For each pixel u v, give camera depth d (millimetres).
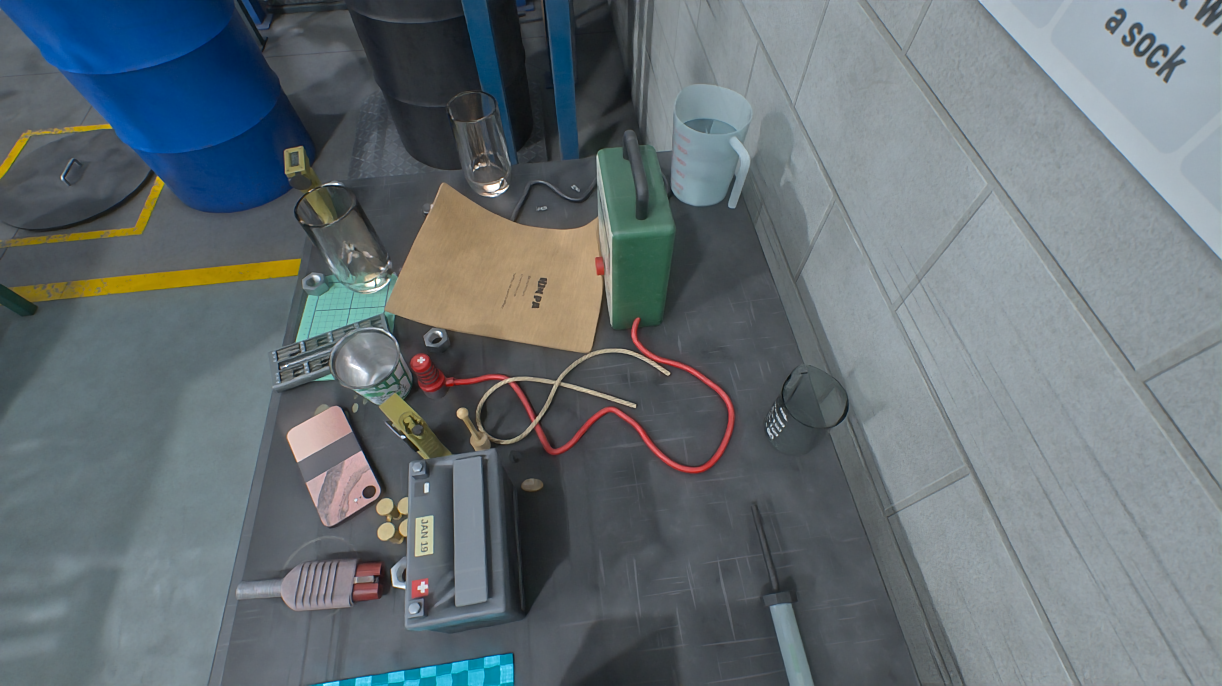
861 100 661
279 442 666
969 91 491
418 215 867
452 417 683
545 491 634
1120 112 359
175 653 1325
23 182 2169
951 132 518
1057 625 461
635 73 2296
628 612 567
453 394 700
